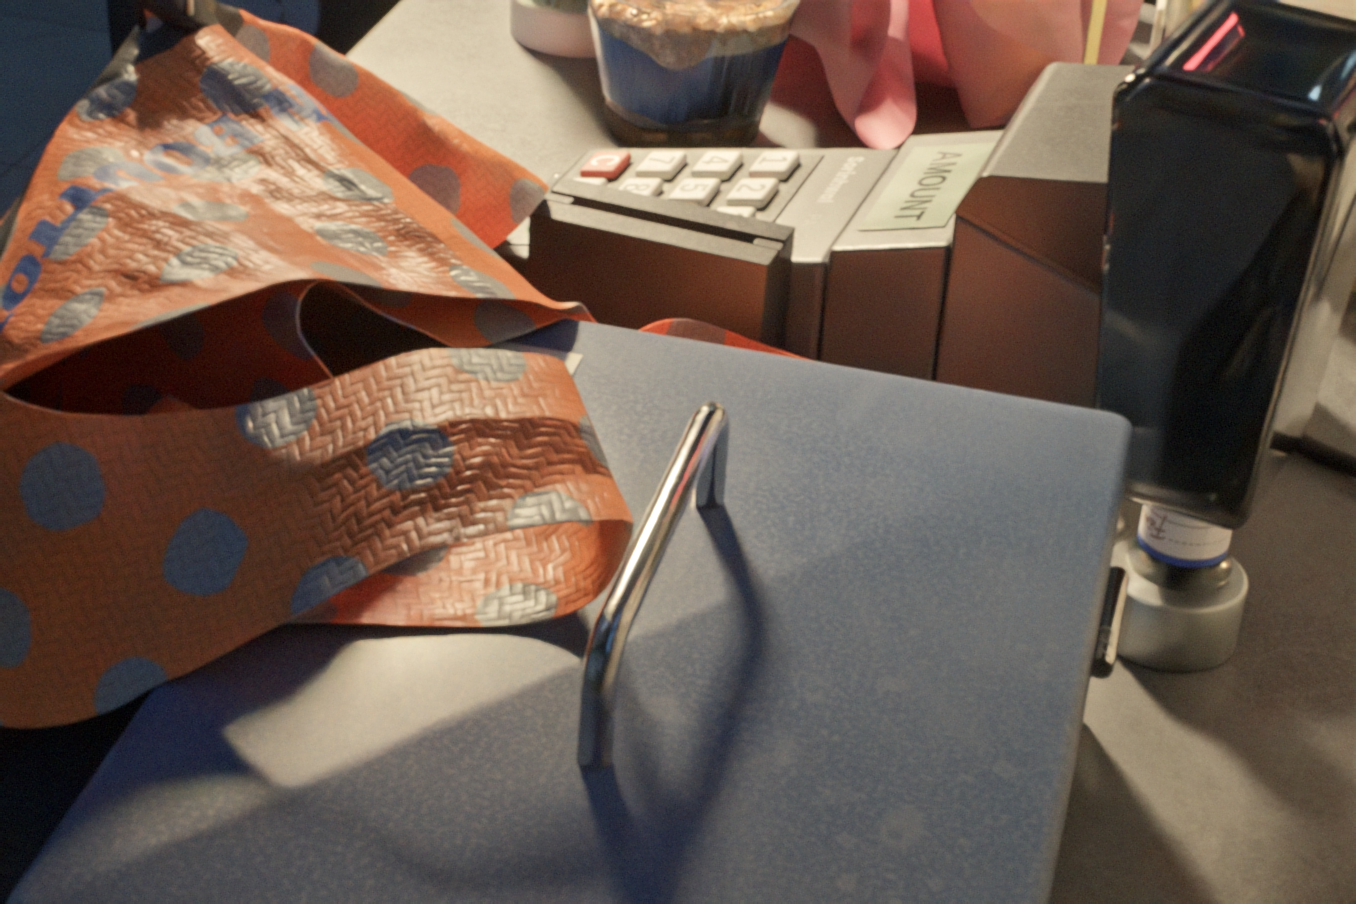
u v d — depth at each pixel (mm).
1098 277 833
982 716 586
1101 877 692
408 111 821
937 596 624
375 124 813
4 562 580
